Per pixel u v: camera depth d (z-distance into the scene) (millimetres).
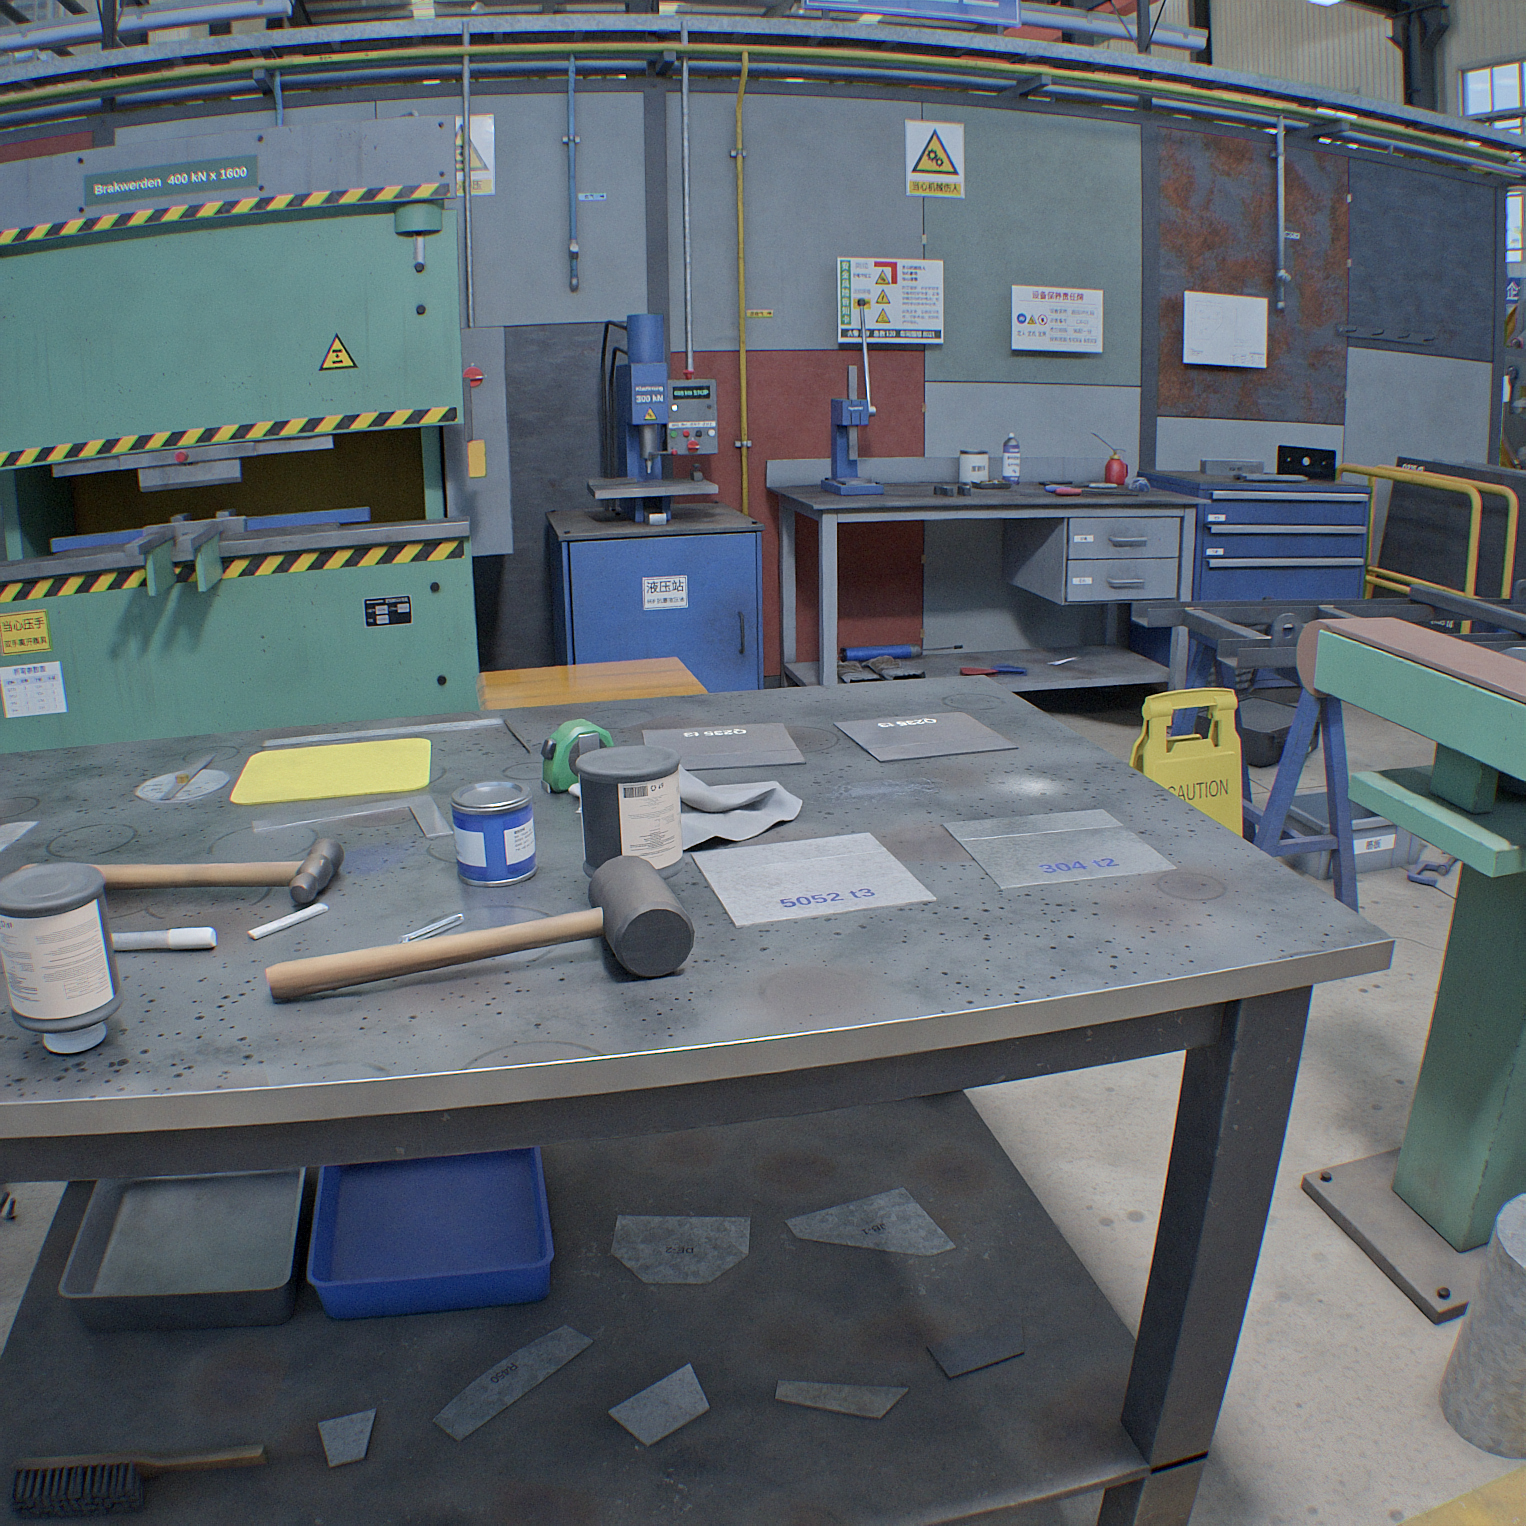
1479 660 1528
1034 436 5001
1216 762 2673
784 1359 1408
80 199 2956
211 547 3244
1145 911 1079
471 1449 1261
